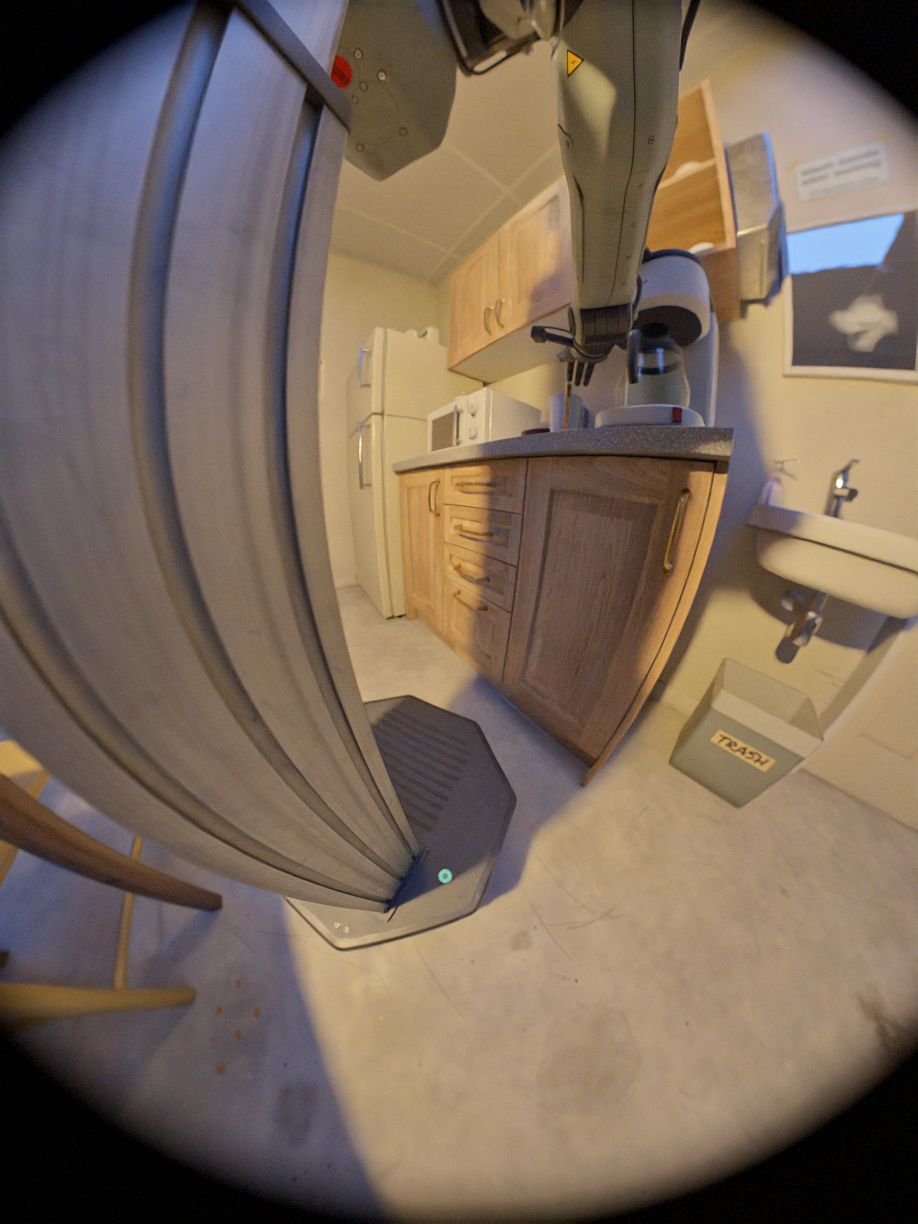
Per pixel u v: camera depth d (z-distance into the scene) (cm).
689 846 34.7
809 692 38.9
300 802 8.6
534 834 45.9
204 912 17.4
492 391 77.2
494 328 76.4
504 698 91.6
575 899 30.6
